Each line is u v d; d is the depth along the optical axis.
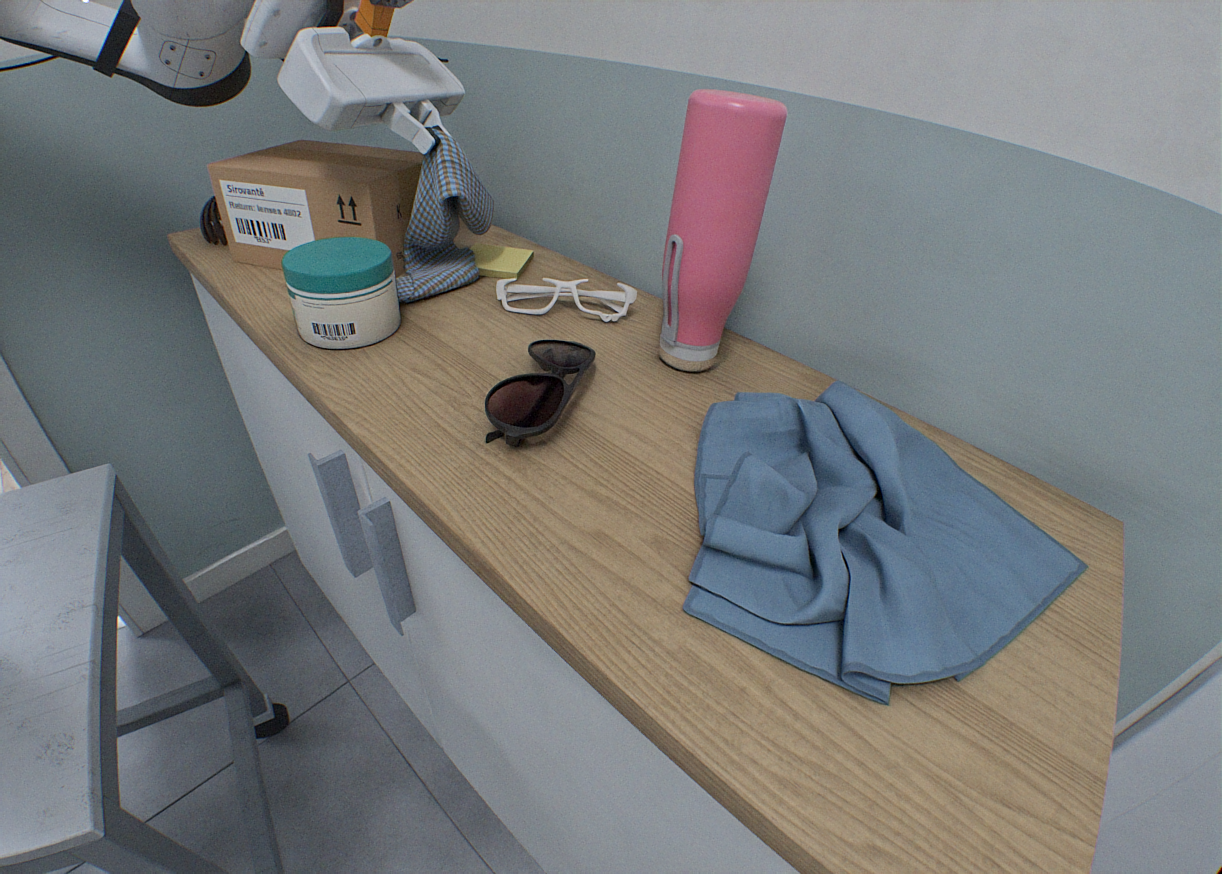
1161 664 0.386
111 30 0.387
